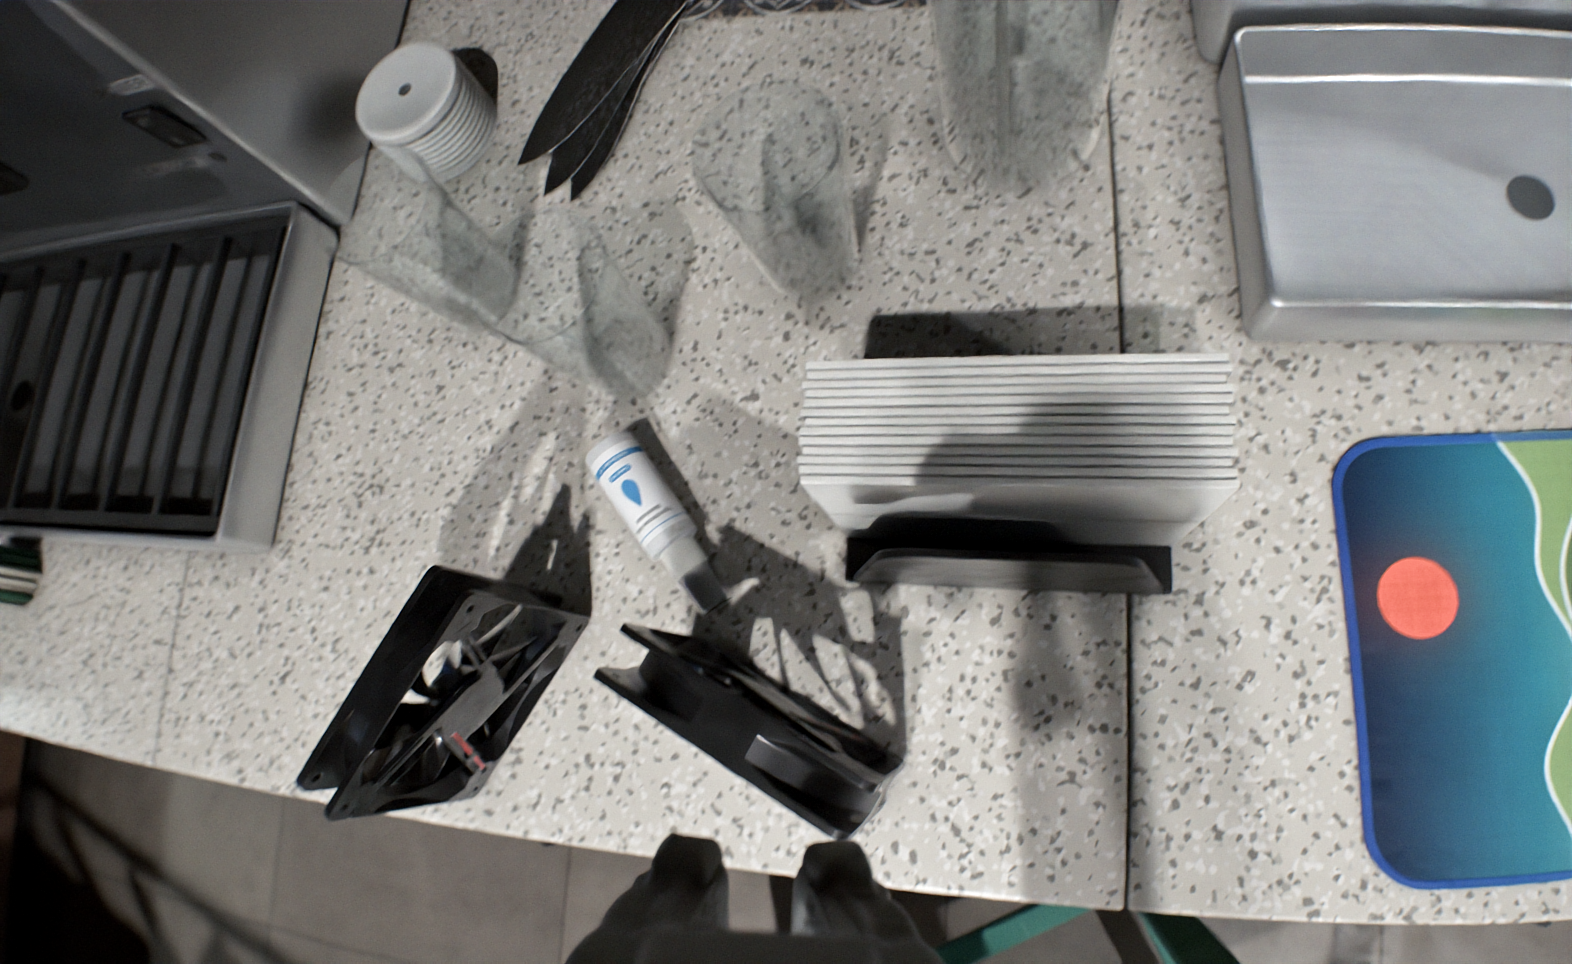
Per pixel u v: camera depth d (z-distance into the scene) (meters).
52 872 1.617
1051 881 0.389
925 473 0.323
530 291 0.544
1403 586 0.378
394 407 0.549
